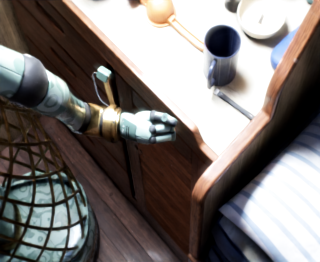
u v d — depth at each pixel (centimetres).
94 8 115.4
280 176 95.3
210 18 112.8
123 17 113.9
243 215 95.0
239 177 102.0
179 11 114.1
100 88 133.2
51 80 77.8
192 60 107.6
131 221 182.5
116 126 92.6
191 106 102.1
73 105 85.7
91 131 94.3
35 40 158.1
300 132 110.9
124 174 164.8
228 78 102.3
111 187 189.1
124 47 109.8
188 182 118.1
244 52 108.1
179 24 111.5
